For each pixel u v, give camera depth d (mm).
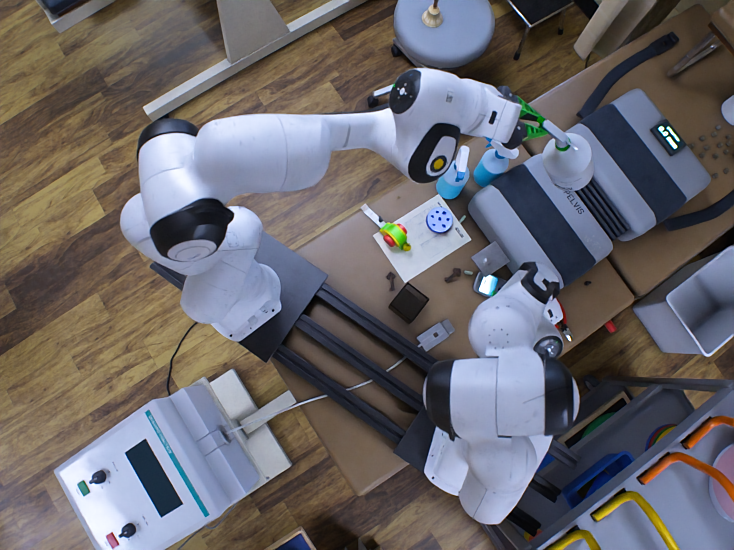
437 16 1758
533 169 1321
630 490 1190
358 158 2265
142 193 663
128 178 2242
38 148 2270
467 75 2351
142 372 2078
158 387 2067
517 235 1286
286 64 2355
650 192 1309
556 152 951
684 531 1170
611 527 1173
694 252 1413
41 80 2339
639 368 2094
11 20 2409
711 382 1305
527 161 1337
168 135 670
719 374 2090
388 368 1343
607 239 1290
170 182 641
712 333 1951
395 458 1299
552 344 994
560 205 1303
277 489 1994
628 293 1387
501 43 2387
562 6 2171
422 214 1425
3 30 2397
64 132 2285
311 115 726
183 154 662
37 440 2019
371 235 1413
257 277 1114
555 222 1291
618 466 1520
